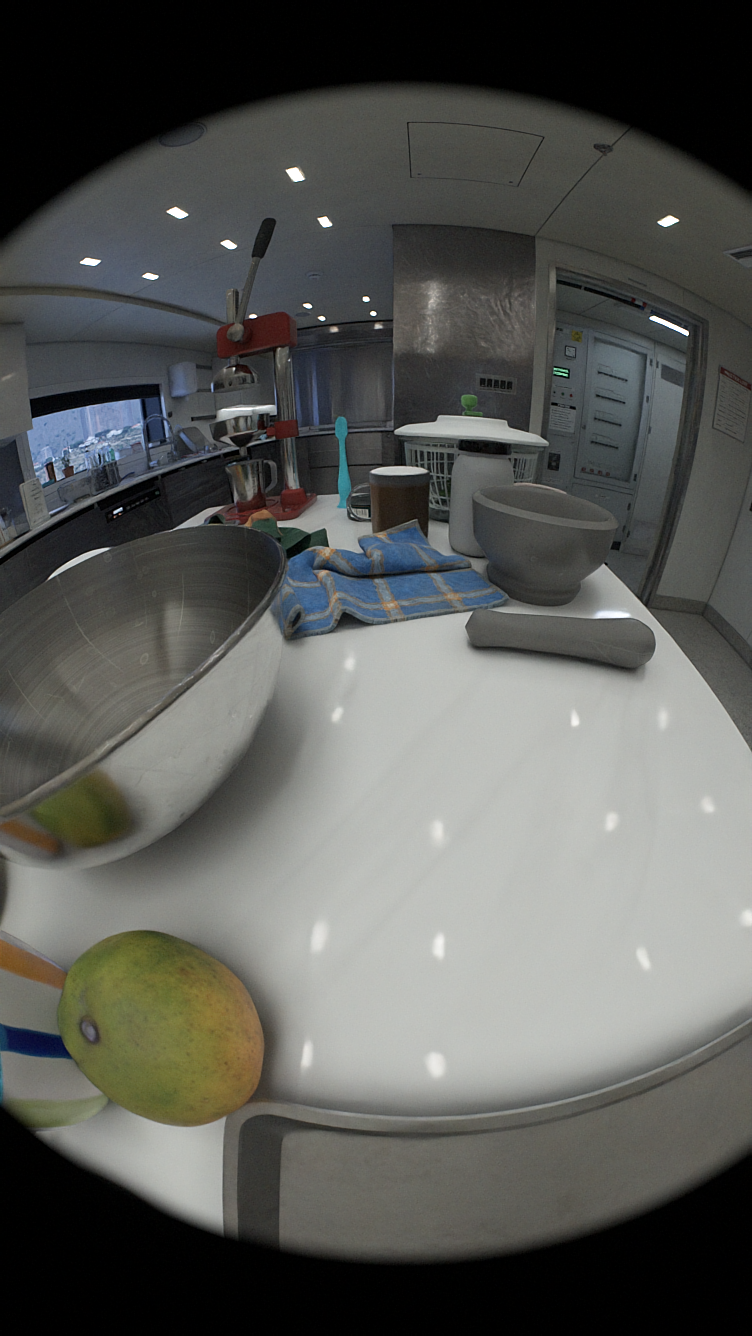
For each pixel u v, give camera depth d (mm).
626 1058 68
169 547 217
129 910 117
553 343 1162
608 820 163
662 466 2368
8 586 797
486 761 198
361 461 3732
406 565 360
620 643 240
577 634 249
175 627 238
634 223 385
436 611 318
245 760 196
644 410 2069
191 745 97
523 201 473
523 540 282
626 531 2845
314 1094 67
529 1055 79
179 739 91
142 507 1618
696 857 137
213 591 232
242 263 931
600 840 155
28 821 55
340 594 307
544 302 1014
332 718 224
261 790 181
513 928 126
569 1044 80
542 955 114
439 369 1325
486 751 204
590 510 329
